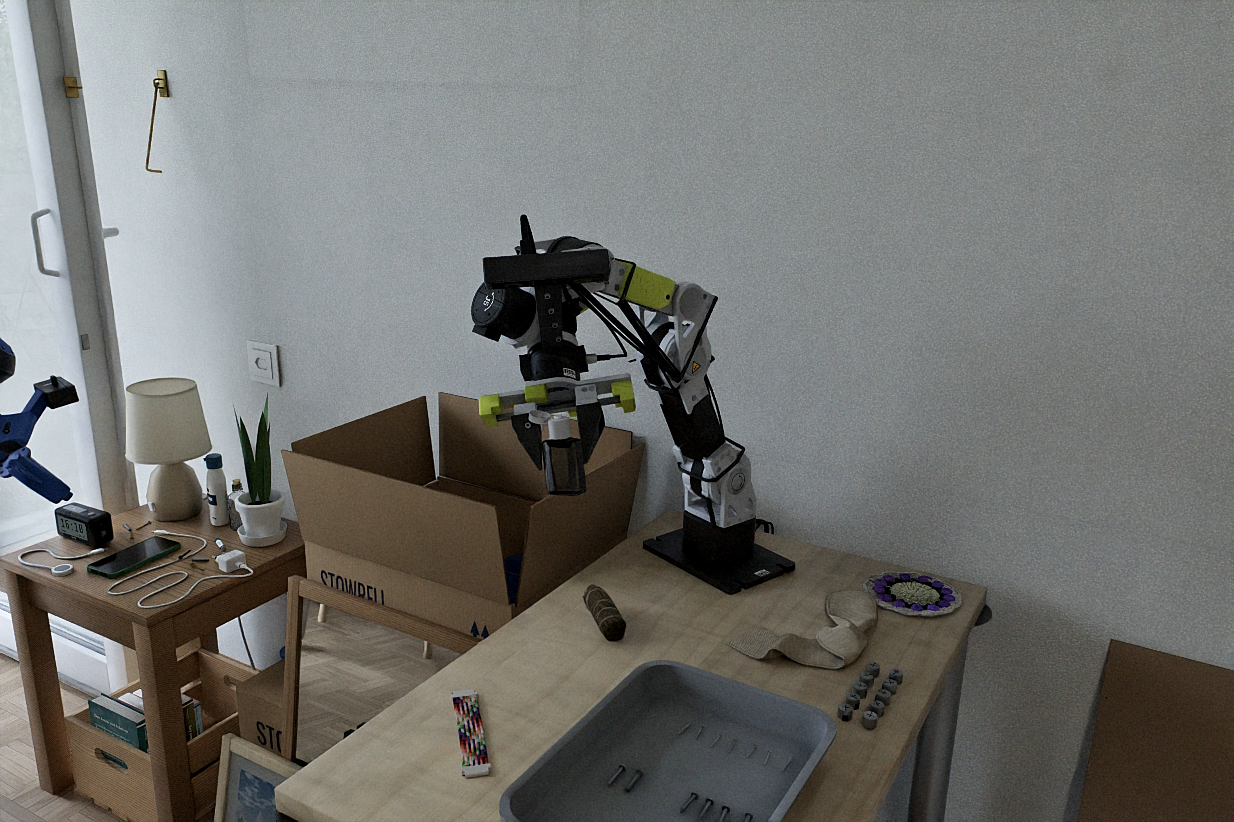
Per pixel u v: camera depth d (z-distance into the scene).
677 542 1.439
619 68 1.483
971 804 1.493
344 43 1.734
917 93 1.282
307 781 0.946
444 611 1.463
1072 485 1.306
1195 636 1.277
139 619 1.675
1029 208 1.249
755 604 1.289
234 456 2.174
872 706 1.060
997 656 1.415
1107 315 1.235
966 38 1.238
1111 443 1.269
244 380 2.094
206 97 1.939
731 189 1.441
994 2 1.213
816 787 0.953
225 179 1.970
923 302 1.343
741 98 1.400
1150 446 1.248
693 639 1.203
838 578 1.363
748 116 1.402
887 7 1.275
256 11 1.818
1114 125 1.182
